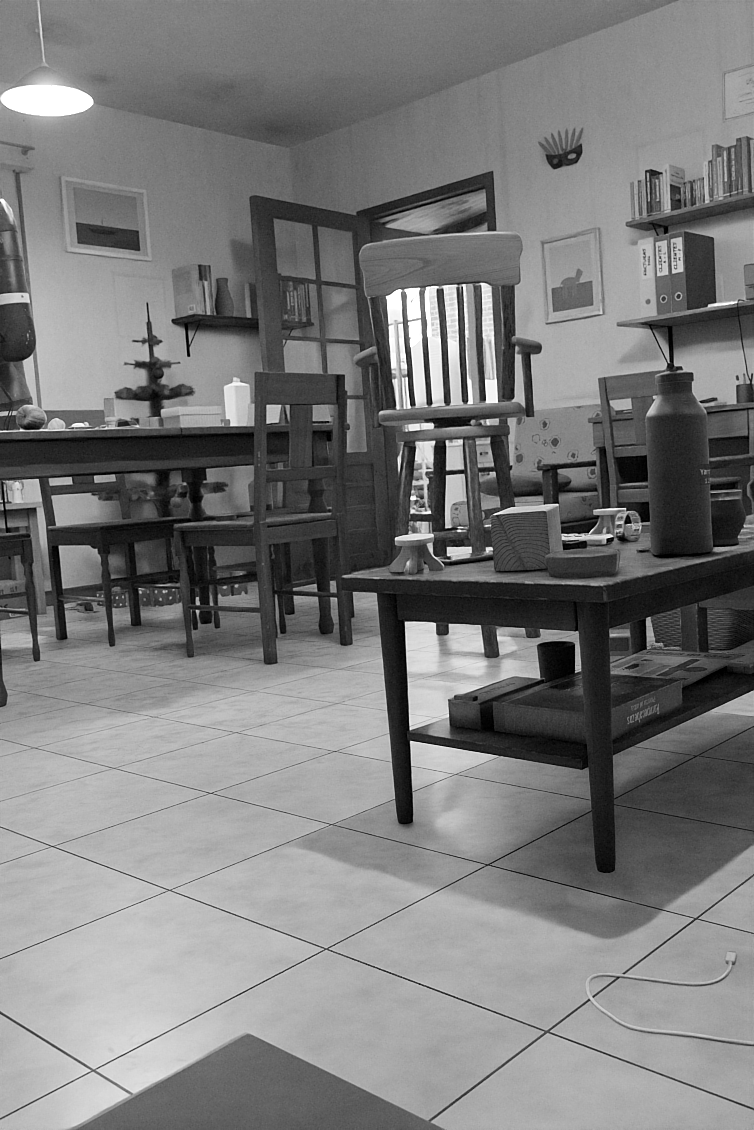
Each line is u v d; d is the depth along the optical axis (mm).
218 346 6227
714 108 4754
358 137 6208
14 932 1438
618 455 4491
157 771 2192
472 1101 989
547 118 5339
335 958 1298
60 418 4243
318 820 1816
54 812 1961
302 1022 1152
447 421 3321
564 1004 1153
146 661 3555
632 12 4904
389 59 5272
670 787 1865
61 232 5478
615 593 1418
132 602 4437
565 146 5256
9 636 4401
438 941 1325
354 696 2787
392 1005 1175
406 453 3330
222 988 1241
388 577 1670
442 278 3114
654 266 4720
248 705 2765
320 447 3822
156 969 1301
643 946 1275
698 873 1481
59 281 5473
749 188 4522
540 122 5369
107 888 1573
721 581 1750
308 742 2344
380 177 6128
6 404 3617
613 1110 961
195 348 6106
